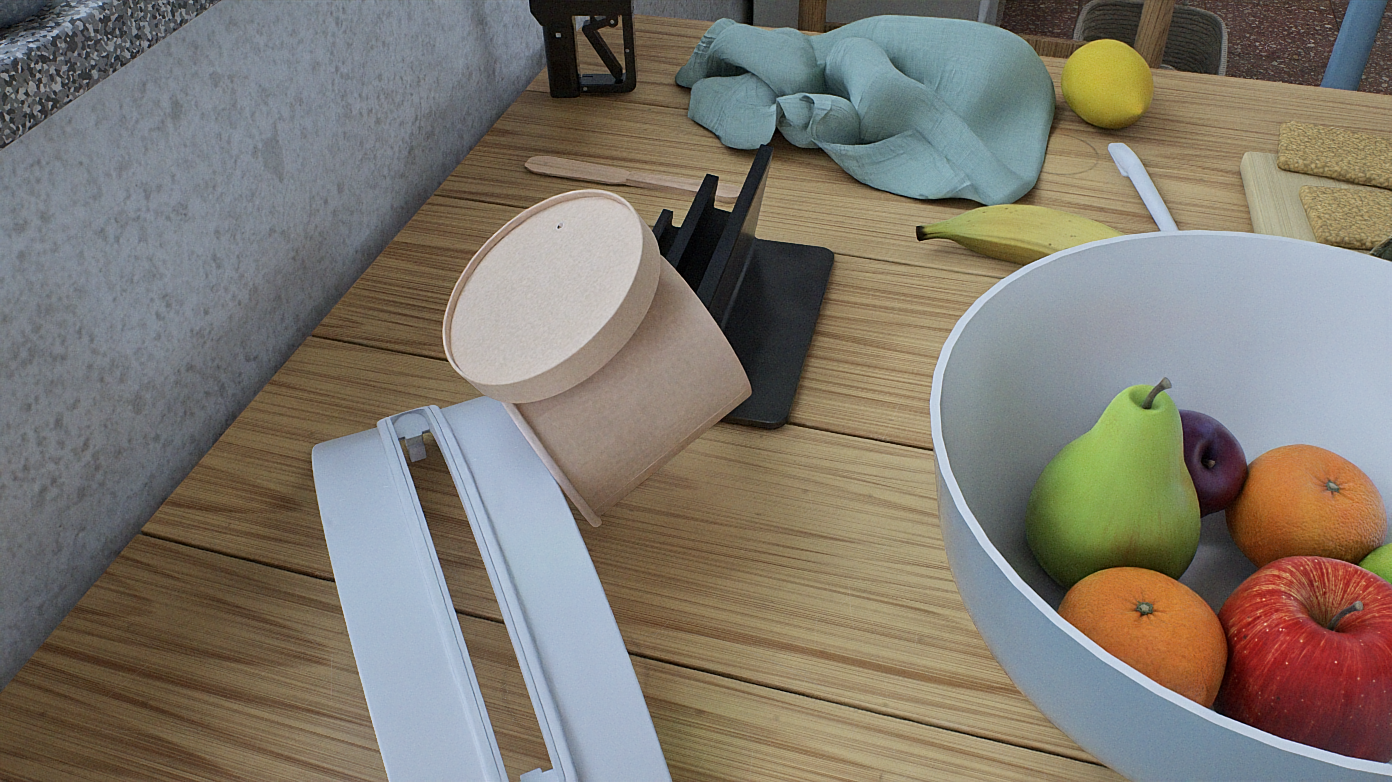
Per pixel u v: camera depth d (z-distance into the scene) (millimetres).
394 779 390
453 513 552
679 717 464
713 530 539
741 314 654
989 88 799
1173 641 393
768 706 467
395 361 640
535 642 418
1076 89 800
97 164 509
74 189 499
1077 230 660
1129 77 777
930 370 623
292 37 629
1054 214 669
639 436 476
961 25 809
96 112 503
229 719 468
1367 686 377
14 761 454
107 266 526
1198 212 734
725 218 698
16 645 511
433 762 394
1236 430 527
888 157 769
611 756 406
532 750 454
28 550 509
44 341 498
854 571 519
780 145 812
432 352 645
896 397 607
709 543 533
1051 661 359
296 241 668
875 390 612
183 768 451
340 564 435
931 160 762
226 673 485
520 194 771
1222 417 529
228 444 592
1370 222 677
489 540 437
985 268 693
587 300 451
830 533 536
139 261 546
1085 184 763
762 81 798
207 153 579
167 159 552
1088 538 436
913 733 455
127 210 532
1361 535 451
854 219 737
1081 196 752
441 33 789
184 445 602
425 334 658
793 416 598
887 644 488
